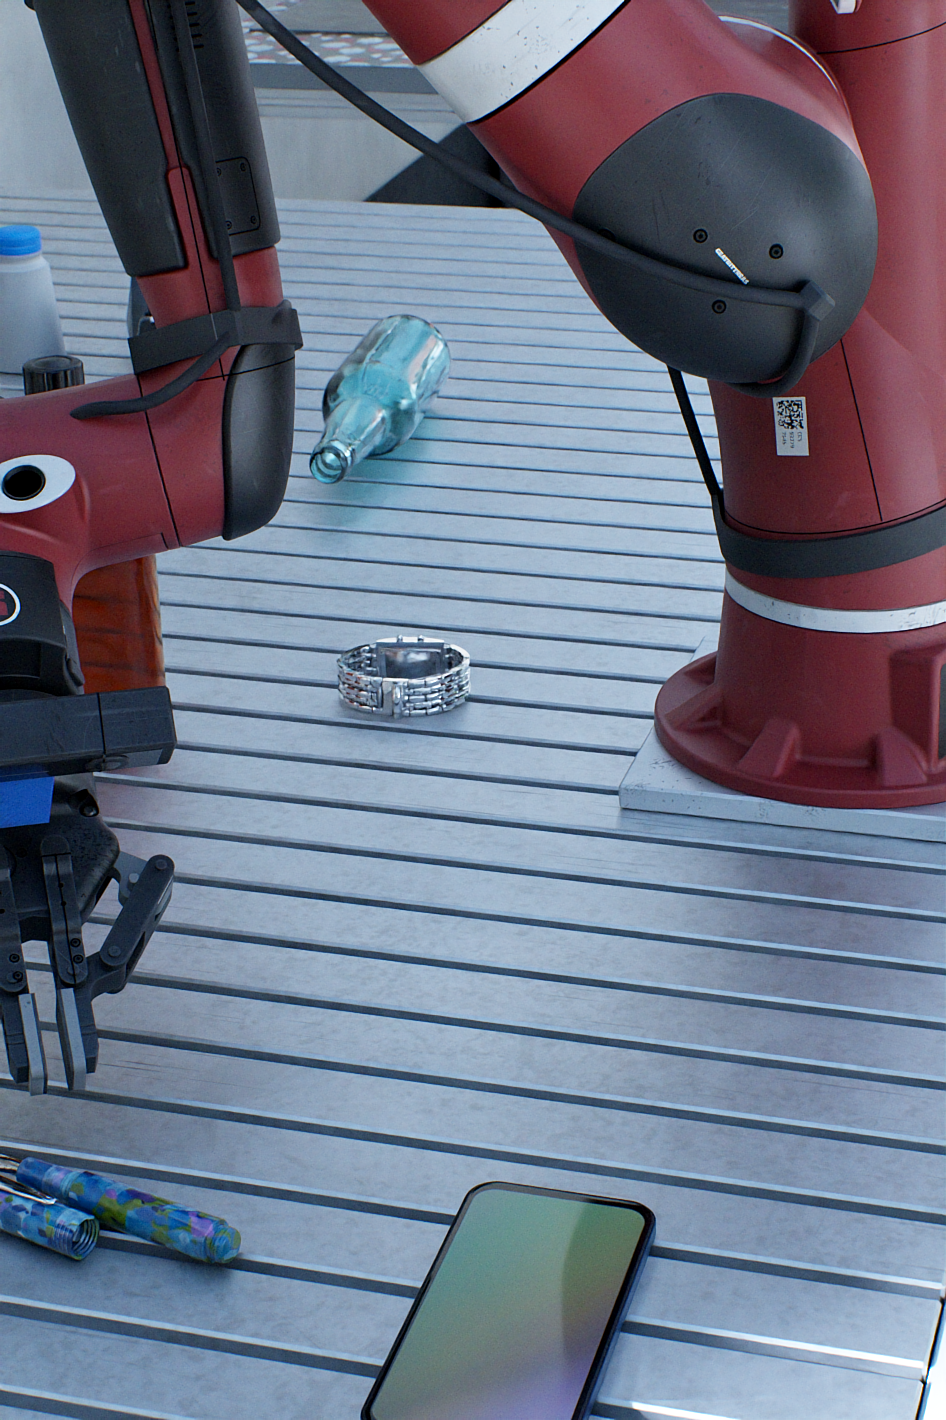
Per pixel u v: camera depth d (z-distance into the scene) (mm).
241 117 1217
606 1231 1039
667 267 1097
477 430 1966
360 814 1395
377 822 1386
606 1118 1127
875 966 1247
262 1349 997
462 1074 1162
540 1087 1152
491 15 1065
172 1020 1210
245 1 1088
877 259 1300
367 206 2602
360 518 1802
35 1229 1045
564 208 1105
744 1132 1115
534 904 1301
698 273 1103
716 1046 1177
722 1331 995
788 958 1246
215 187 1196
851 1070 1160
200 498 1241
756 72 1103
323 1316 1009
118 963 1120
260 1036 1195
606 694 1526
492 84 1076
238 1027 1203
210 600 1674
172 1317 1011
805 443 1331
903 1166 1089
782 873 1323
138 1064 1176
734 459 1371
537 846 1357
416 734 1495
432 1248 1047
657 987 1229
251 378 1228
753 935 1267
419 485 1866
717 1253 1040
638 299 1123
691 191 1085
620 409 2010
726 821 1376
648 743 1431
